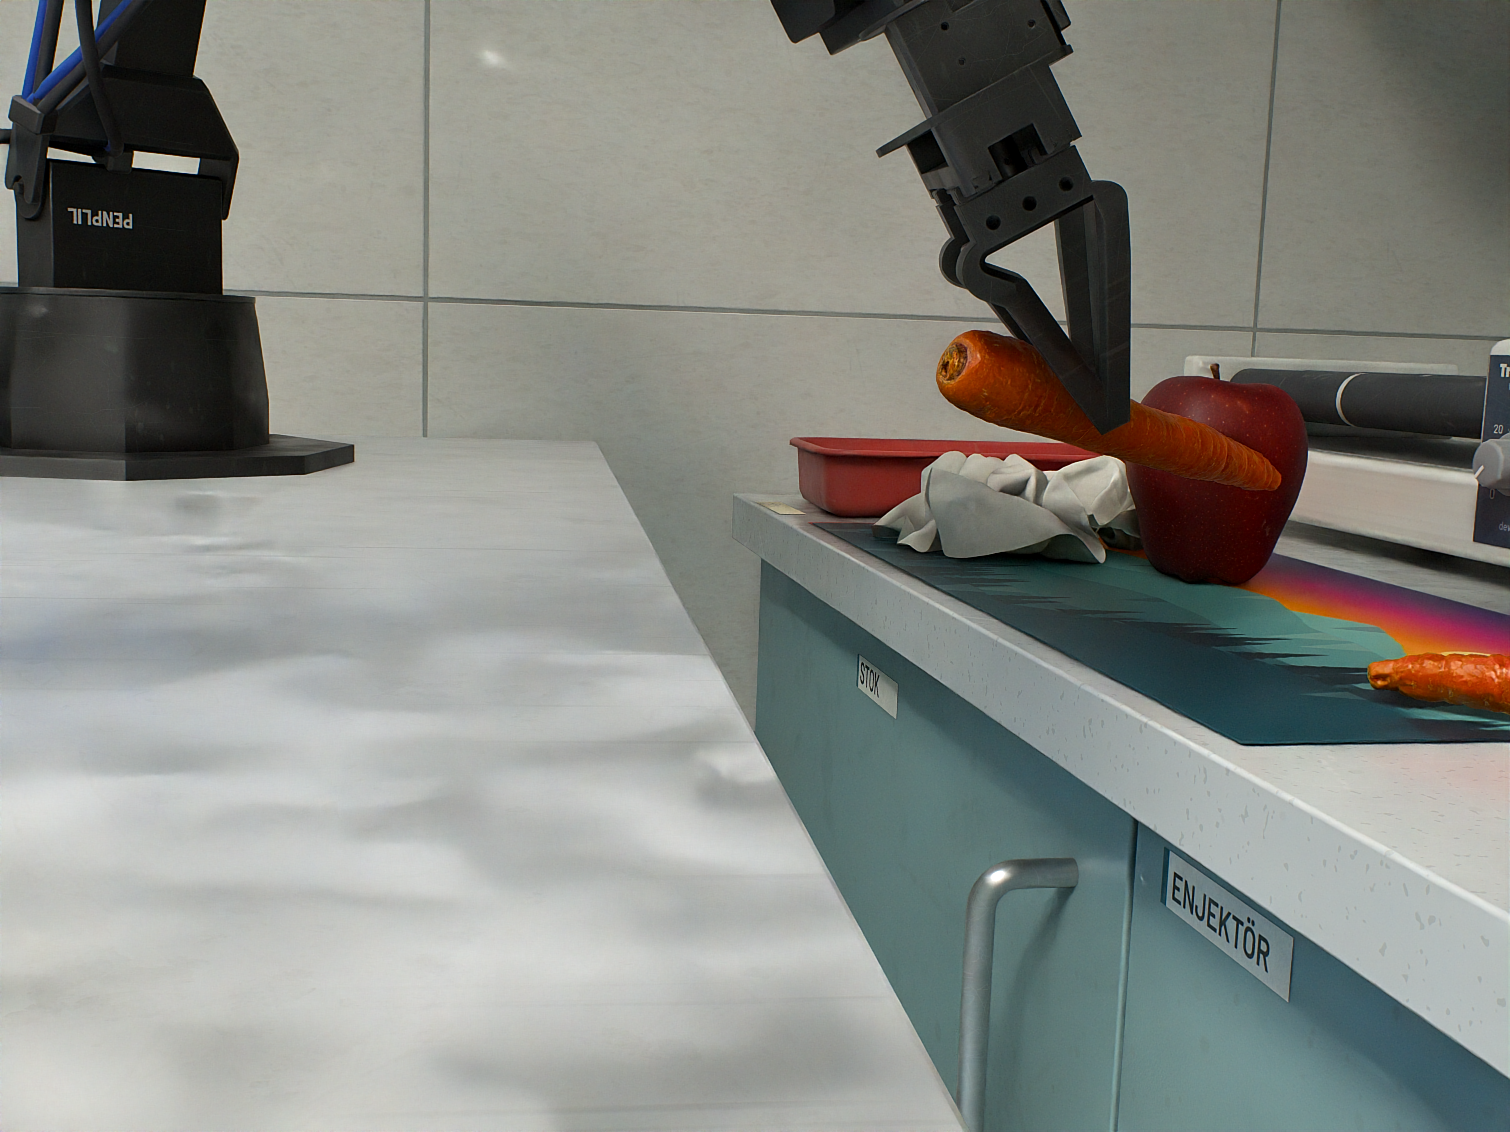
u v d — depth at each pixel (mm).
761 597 1085
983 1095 556
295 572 458
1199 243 1188
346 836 222
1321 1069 399
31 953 177
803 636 960
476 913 194
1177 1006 476
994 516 758
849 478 942
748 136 1118
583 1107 146
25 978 171
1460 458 863
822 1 512
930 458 940
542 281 1106
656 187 1111
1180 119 1172
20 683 308
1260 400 686
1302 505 893
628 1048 159
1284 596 683
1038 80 453
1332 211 1203
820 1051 159
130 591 417
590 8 1087
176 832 221
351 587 435
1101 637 570
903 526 816
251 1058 154
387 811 234
